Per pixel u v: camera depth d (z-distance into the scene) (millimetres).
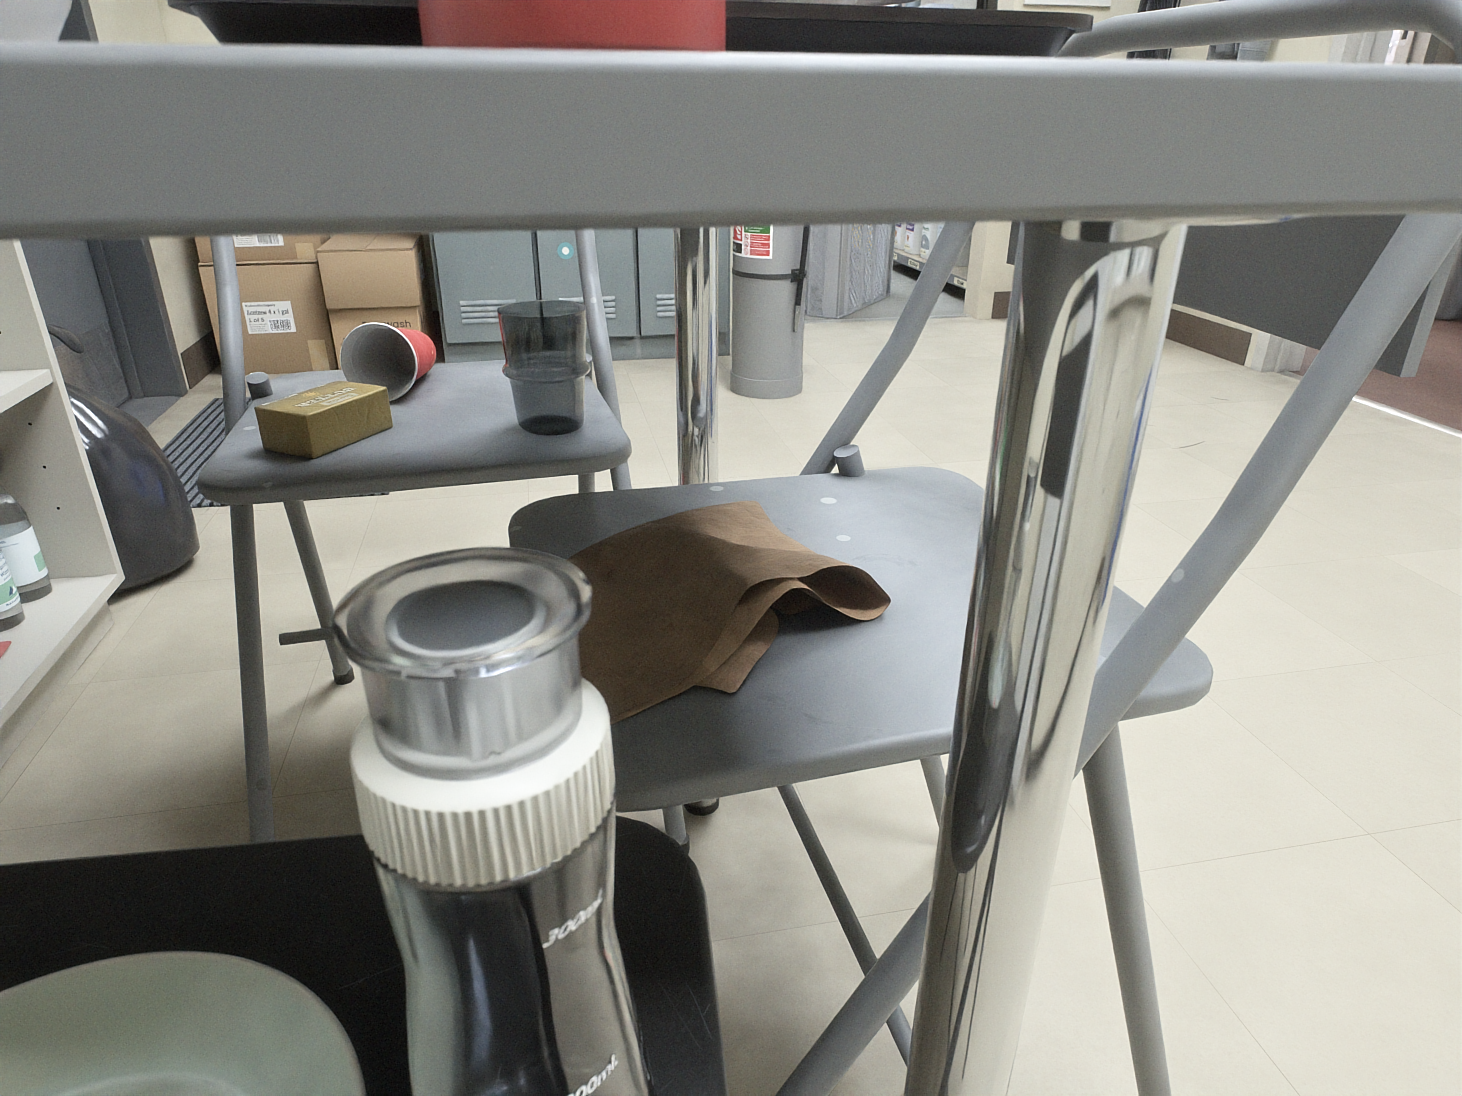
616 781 422
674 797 424
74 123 125
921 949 481
